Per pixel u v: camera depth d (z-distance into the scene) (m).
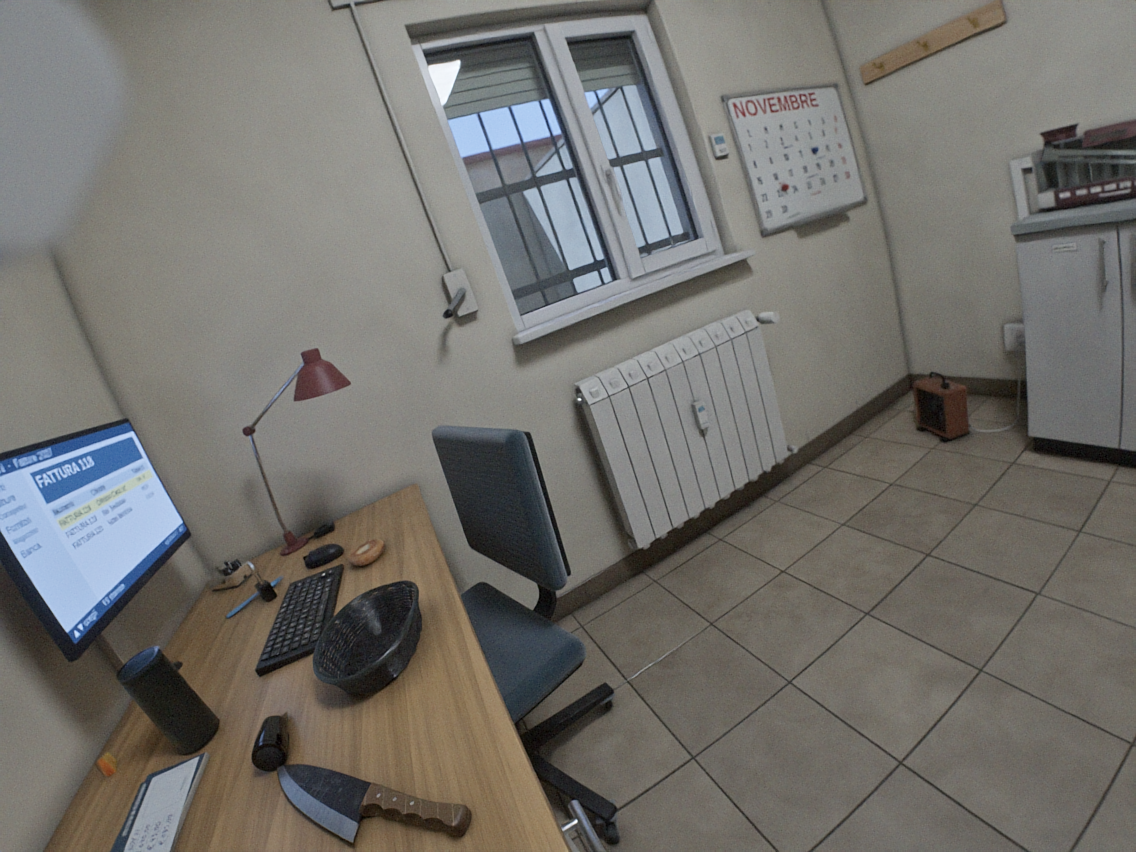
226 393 1.240
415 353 1.427
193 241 1.155
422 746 0.477
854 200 2.049
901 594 1.236
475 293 1.471
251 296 1.234
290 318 1.281
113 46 0.983
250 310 1.238
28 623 0.584
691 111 1.694
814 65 1.887
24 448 0.582
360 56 1.242
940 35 1.517
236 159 1.165
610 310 1.651
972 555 1.239
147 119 1.056
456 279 1.413
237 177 1.173
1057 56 1.217
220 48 1.095
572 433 1.656
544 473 1.636
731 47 1.709
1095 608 0.894
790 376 2.018
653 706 1.225
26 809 0.425
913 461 1.801
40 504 0.576
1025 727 0.758
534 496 0.902
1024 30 1.266
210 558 1.268
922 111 1.749
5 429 0.690
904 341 2.331
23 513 0.535
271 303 1.257
